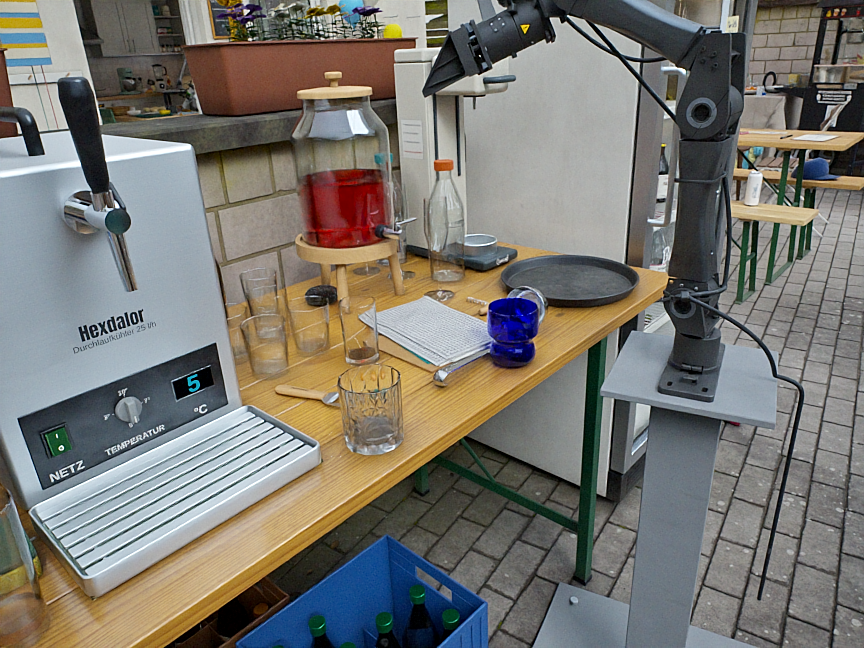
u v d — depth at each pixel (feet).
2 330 2.225
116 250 2.186
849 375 8.254
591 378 4.524
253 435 2.816
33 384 2.342
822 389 7.963
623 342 5.414
